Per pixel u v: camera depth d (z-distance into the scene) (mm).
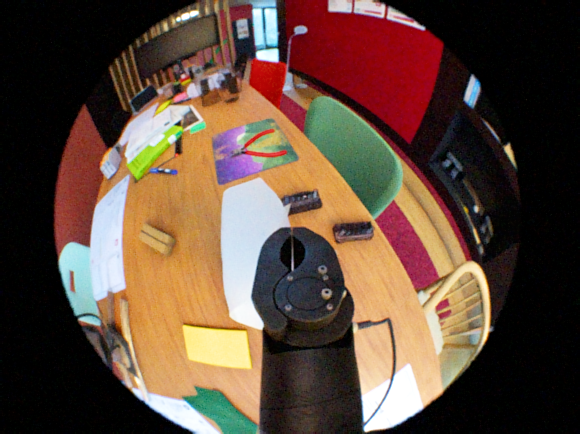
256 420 137
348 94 1265
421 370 161
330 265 124
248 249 254
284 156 418
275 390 56
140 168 407
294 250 176
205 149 449
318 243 150
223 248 272
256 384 197
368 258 302
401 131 988
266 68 772
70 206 447
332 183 380
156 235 299
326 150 620
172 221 346
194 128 503
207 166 416
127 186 412
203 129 502
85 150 652
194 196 374
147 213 358
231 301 237
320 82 1495
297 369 65
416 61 449
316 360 69
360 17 425
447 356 517
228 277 252
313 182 382
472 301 636
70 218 439
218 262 305
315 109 553
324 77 1383
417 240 1057
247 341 236
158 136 477
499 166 360
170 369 185
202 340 230
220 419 120
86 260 400
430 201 1086
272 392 56
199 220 346
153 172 417
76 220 548
